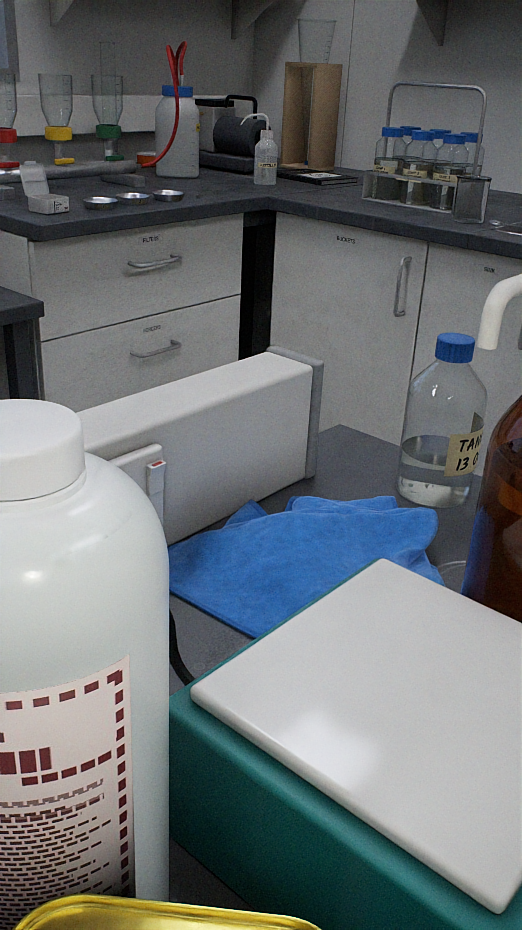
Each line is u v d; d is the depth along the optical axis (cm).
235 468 60.9
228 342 217.5
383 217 186.0
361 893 28.3
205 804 33.4
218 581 54.6
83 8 225.6
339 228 198.0
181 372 207.8
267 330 311.9
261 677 34.0
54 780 23.5
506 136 229.6
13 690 21.8
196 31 256.7
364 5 245.6
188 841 35.2
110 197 192.9
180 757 33.5
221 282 208.0
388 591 40.0
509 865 26.6
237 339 219.8
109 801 25.1
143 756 25.8
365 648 36.0
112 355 188.9
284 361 64.8
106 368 188.8
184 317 202.2
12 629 21.1
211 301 207.9
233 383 60.0
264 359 65.0
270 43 271.6
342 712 32.4
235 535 56.9
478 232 174.7
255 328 315.7
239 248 208.8
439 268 183.6
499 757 30.7
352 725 31.8
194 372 211.5
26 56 218.0
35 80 222.1
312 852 29.4
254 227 295.8
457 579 56.6
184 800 34.4
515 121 226.7
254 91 281.9
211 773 32.3
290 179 234.7
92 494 23.4
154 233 186.3
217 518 61.3
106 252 178.0
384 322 197.7
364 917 28.6
